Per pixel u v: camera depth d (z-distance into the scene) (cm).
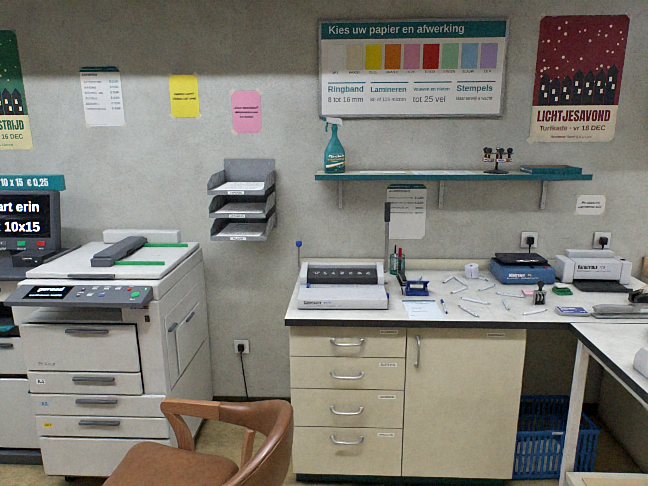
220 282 268.7
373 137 245.7
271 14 233.5
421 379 205.2
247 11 233.6
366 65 235.8
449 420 209.5
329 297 205.5
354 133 245.6
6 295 221.6
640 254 254.5
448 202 252.2
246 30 235.8
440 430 210.9
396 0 229.5
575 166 244.8
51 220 235.9
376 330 200.6
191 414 180.8
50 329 199.6
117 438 212.6
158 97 245.5
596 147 242.1
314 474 226.4
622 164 243.6
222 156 251.4
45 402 208.3
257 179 253.0
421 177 225.5
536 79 235.3
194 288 243.2
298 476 227.1
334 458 216.8
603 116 238.2
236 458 243.3
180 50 239.4
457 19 228.9
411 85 237.1
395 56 234.2
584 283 234.7
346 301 203.9
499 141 243.4
